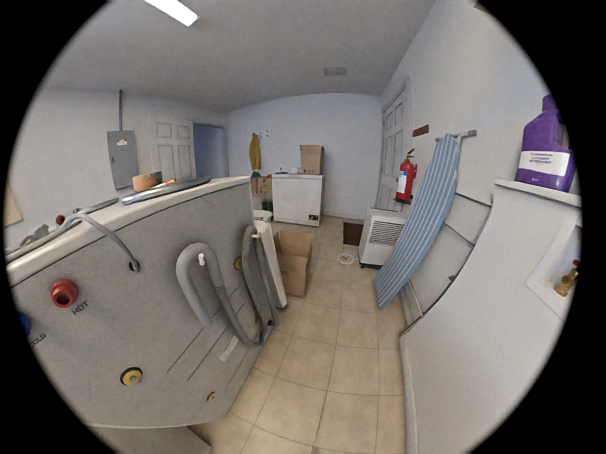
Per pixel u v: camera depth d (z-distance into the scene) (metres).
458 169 0.422
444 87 0.324
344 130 2.028
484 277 0.195
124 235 0.117
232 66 0.965
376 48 0.586
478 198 0.302
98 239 0.079
